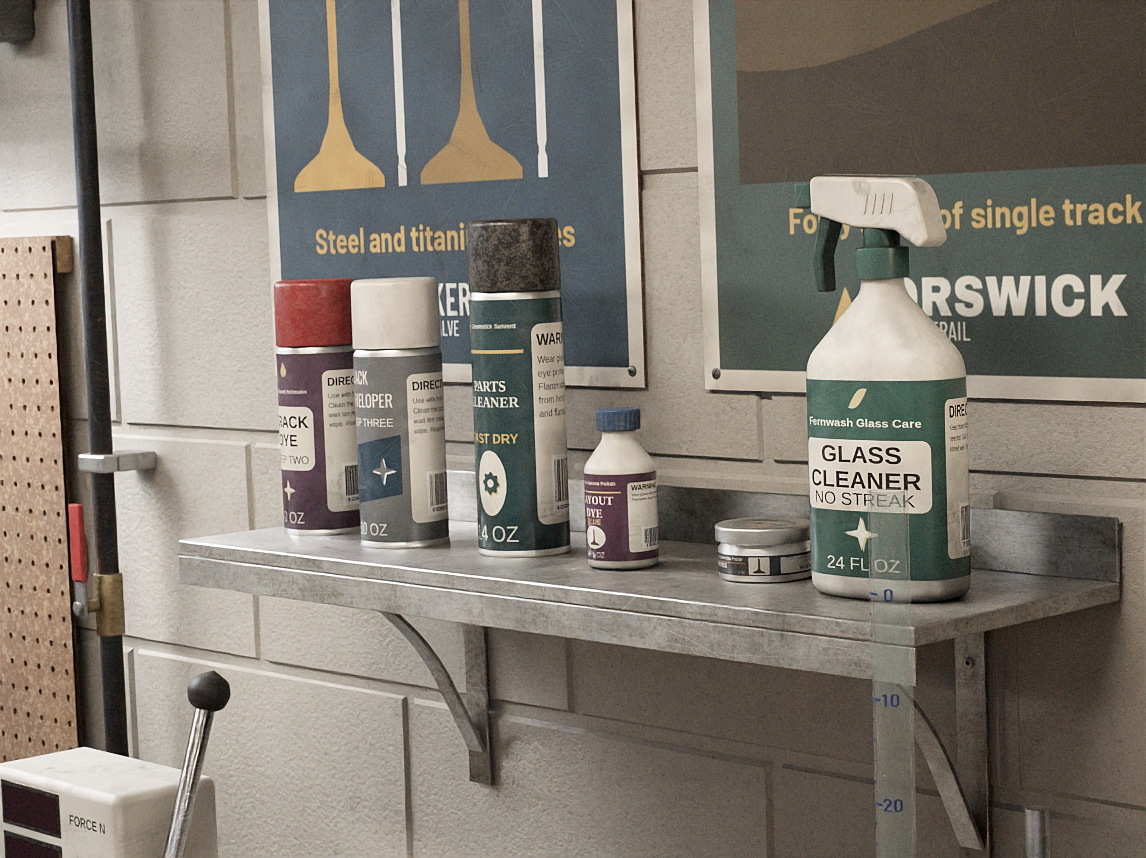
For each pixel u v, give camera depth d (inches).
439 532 70.62
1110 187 58.12
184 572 74.07
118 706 88.74
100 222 87.62
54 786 79.39
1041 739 61.10
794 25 64.89
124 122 88.70
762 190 66.20
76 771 80.78
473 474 75.76
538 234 66.74
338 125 79.39
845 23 63.62
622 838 72.63
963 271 61.50
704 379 68.61
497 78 73.61
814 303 65.18
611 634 60.58
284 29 81.07
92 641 93.48
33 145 93.38
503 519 67.24
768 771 68.16
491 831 77.00
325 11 79.40
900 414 56.29
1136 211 57.65
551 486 67.35
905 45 62.24
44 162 92.90
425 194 76.49
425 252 76.73
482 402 67.33
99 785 78.55
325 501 73.74
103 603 88.27
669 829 71.14
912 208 56.29
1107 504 59.12
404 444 69.88
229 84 83.94
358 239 79.12
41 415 92.71
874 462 56.78
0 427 95.00
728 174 67.06
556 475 67.47
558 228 72.20
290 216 81.67
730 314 67.44
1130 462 58.57
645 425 70.47
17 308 93.34
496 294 66.79
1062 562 59.90
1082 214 58.76
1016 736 61.89
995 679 62.00
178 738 89.50
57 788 79.24
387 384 69.75
